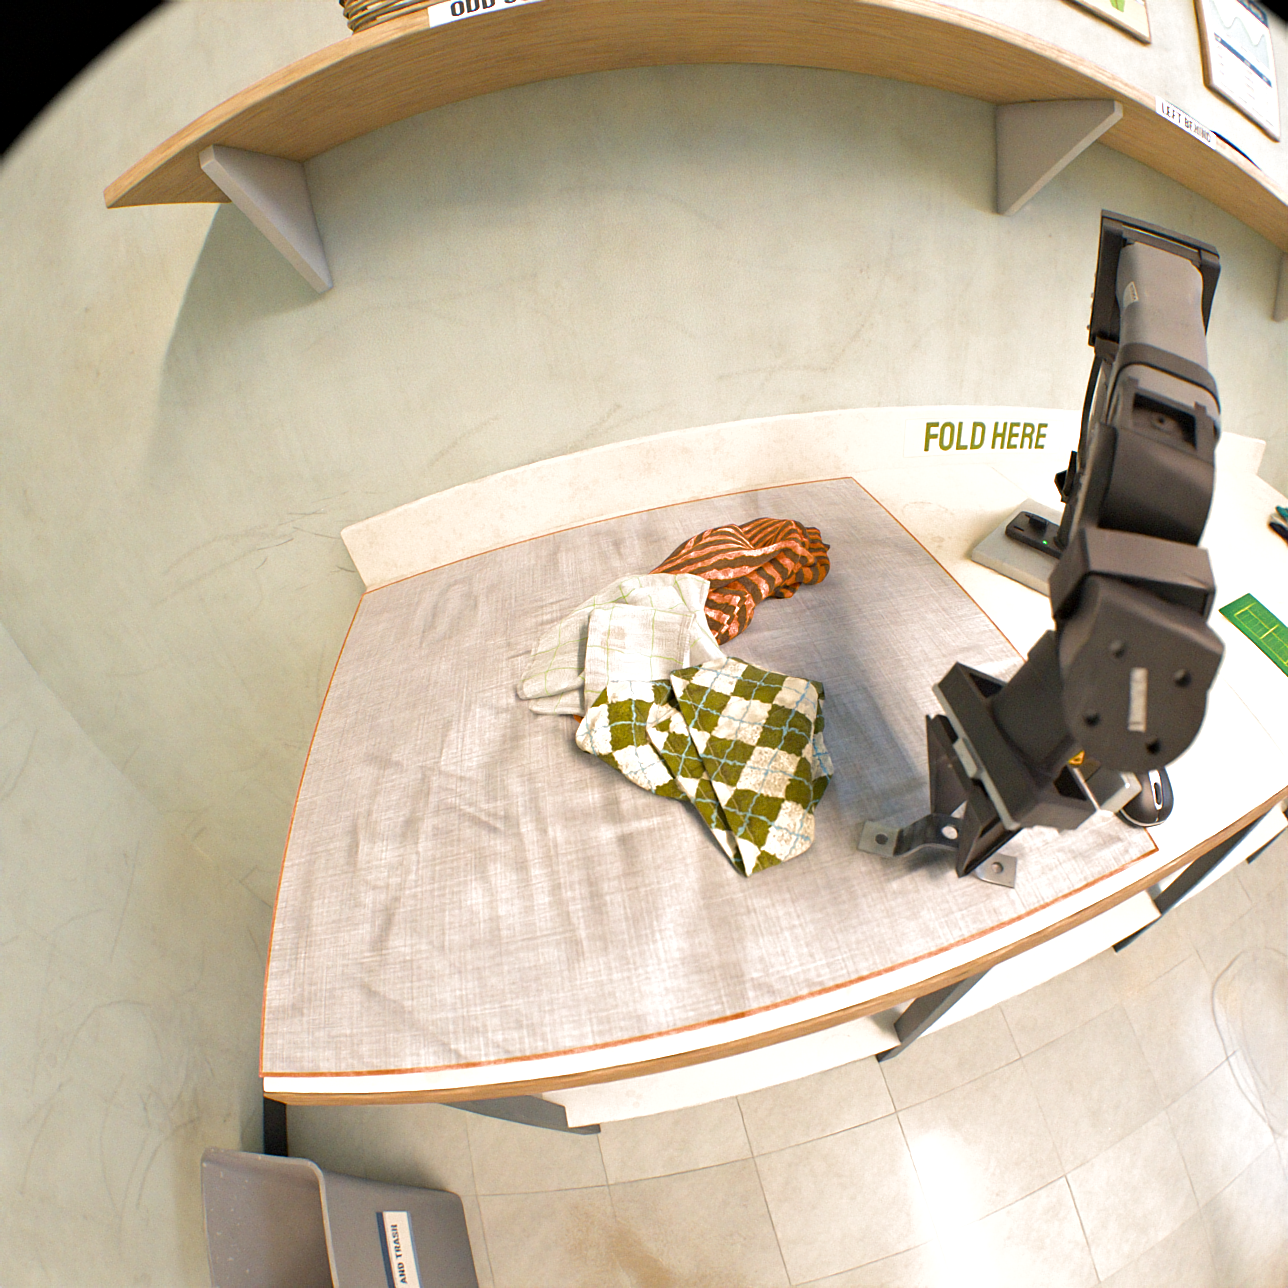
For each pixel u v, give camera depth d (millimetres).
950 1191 853
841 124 394
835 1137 970
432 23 123
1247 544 658
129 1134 496
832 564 628
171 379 399
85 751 690
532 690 514
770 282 567
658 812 437
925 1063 1044
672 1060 321
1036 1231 749
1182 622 154
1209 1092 824
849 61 292
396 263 433
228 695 788
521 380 601
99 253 197
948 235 525
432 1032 334
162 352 364
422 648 608
